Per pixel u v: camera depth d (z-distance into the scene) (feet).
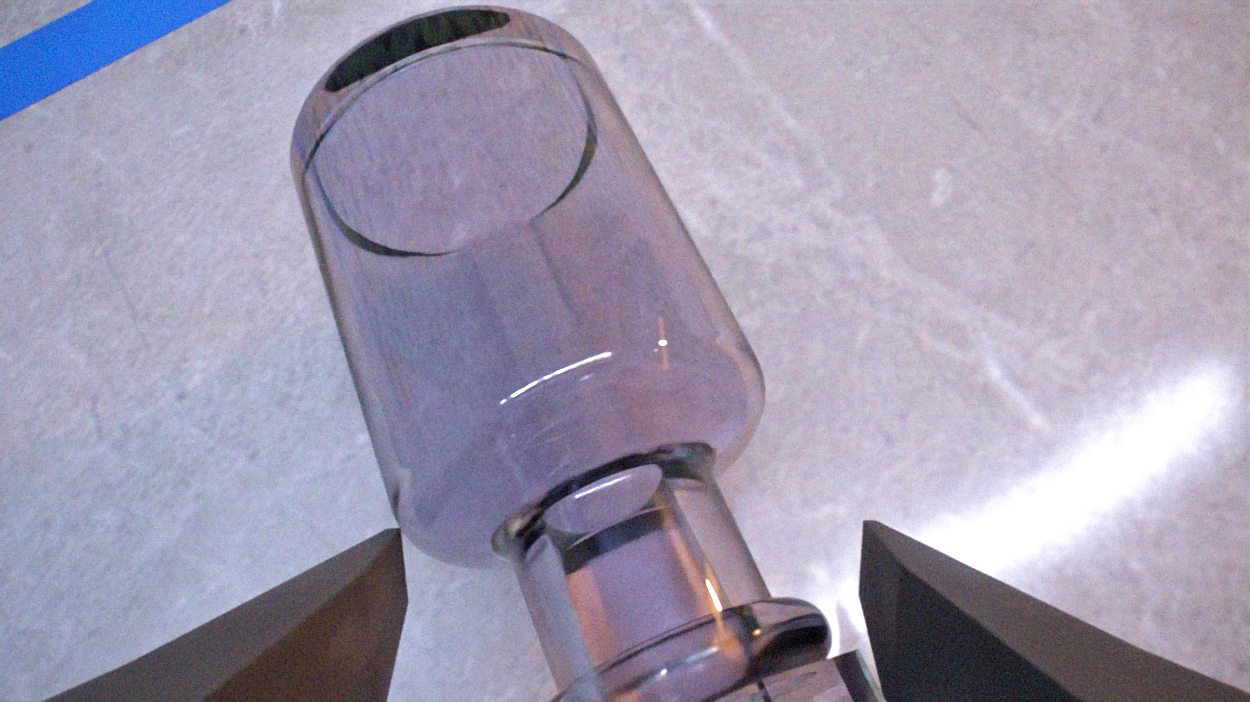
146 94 0.637
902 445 0.452
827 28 0.569
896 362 0.471
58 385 0.545
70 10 0.688
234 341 0.539
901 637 0.307
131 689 0.226
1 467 0.527
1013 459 0.441
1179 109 0.507
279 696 0.255
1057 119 0.517
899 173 0.518
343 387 0.514
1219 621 0.398
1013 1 0.556
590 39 0.595
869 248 0.501
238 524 0.489
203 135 0.612
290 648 0.260
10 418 0.540
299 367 0.524
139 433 0.522
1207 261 0.468
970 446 0.447
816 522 0.443
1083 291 0.471
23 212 0.608
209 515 0.494
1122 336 0.458
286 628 0.261
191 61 0.644
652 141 0.553
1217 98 0.507
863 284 0.492
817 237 0.508
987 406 0.454
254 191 0.585
